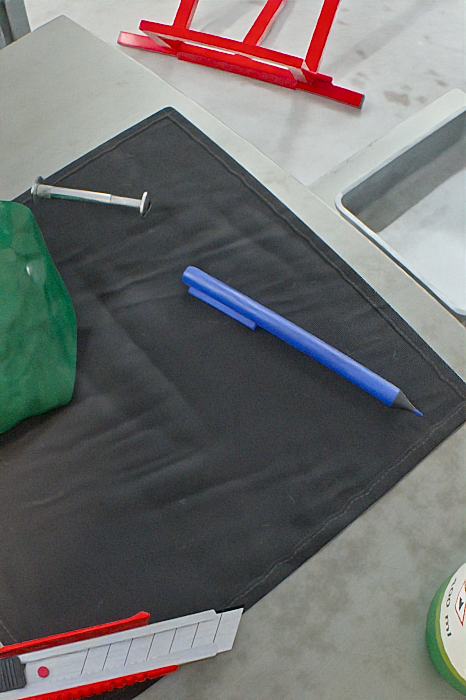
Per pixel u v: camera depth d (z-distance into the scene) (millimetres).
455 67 1502
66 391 405
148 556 388
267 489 393
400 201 764
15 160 452
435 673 369
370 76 1496
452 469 393
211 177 441
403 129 792
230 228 431
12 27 564
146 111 458
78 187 443
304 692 370
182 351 413
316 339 401
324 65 1507
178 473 397
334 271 422
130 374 411
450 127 746
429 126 792
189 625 371
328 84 1445
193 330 416
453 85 1487
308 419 401
